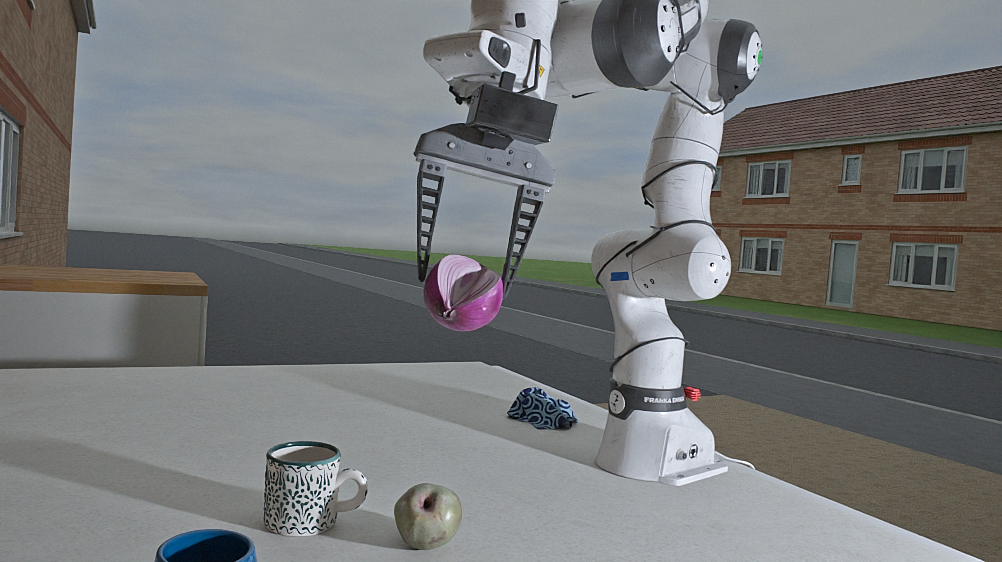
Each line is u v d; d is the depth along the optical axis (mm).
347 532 765
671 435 1020
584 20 648
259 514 794
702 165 1035
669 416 1034
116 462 922
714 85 990
